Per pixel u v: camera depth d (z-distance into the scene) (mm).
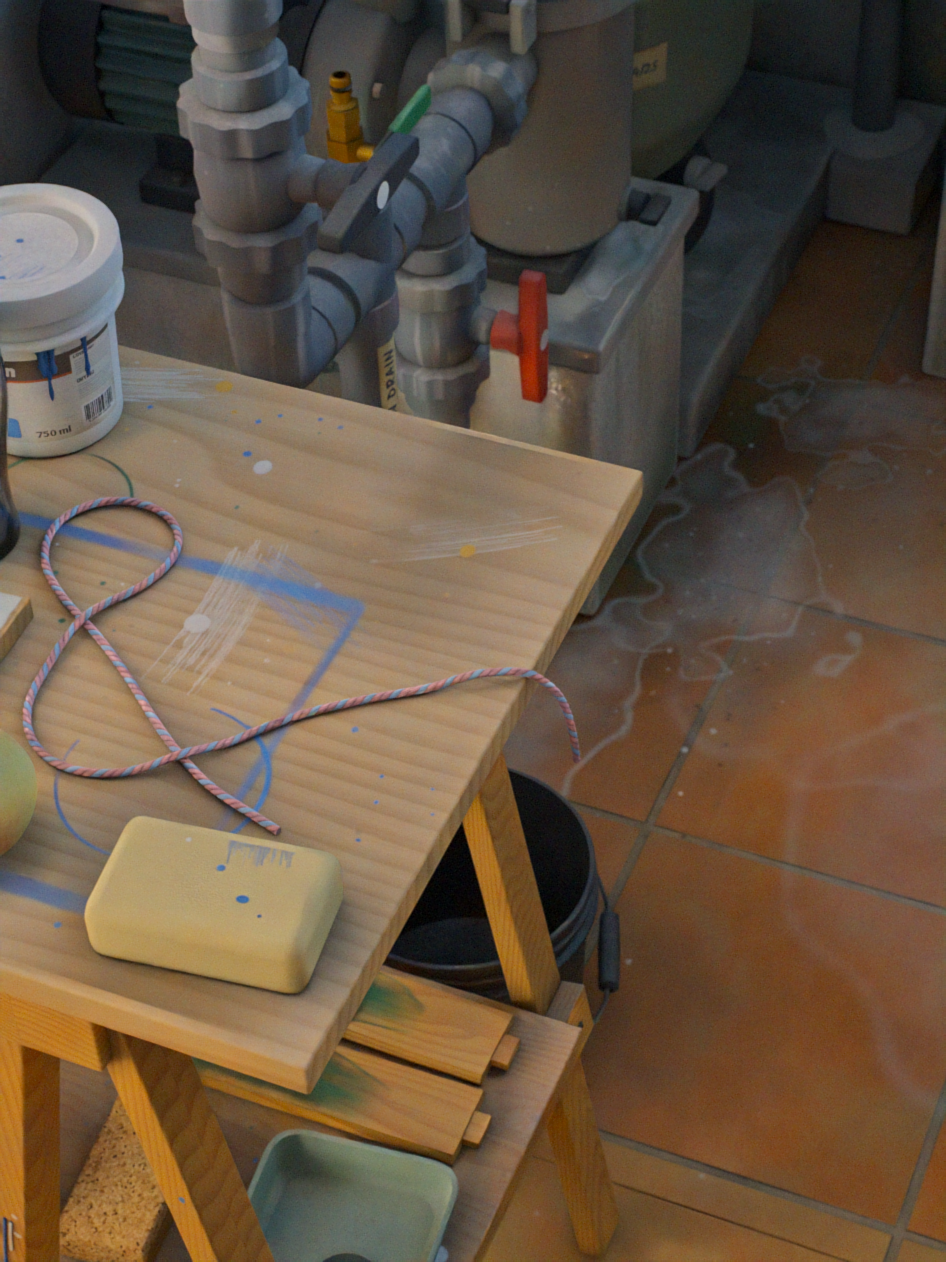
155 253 2302
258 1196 1580
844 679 2343
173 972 1166
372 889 1199
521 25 1994
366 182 1626
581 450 2268
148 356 1510
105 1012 1160
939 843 2192
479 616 1335
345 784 1249
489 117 2001
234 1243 1346
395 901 1193
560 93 2085
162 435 1455
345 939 1177
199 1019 1146
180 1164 1281
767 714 2314
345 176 1627
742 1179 1951
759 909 2145
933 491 2534
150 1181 1577
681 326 2616
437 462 1429
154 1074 1246
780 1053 2035
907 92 2932
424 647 1319
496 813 1601
